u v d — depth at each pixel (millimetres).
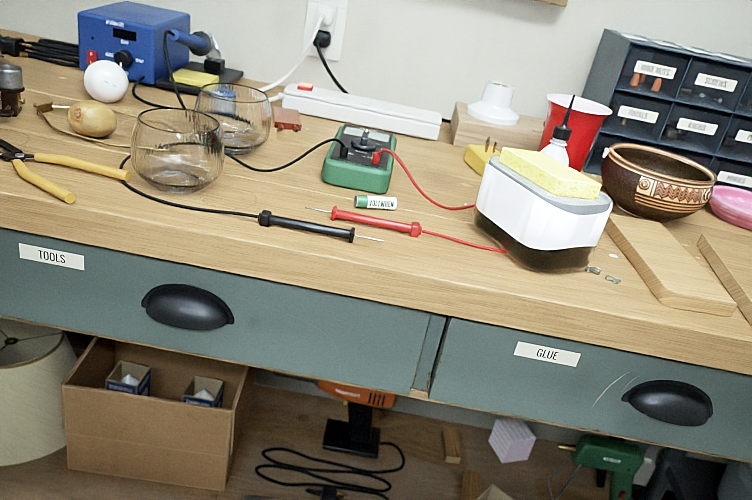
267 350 705
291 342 698
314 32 1039
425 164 906
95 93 864
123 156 727
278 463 1235
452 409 1482
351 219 677
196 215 630
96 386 1206
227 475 1162
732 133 1126
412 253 645
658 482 1446
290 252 606
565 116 835
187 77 991
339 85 1075
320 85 1159
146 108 895
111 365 1273
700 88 1084
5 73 747
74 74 975
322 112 1004
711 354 625
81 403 1062
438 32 1102
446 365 697
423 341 685
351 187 765
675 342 621
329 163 754
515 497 1279
